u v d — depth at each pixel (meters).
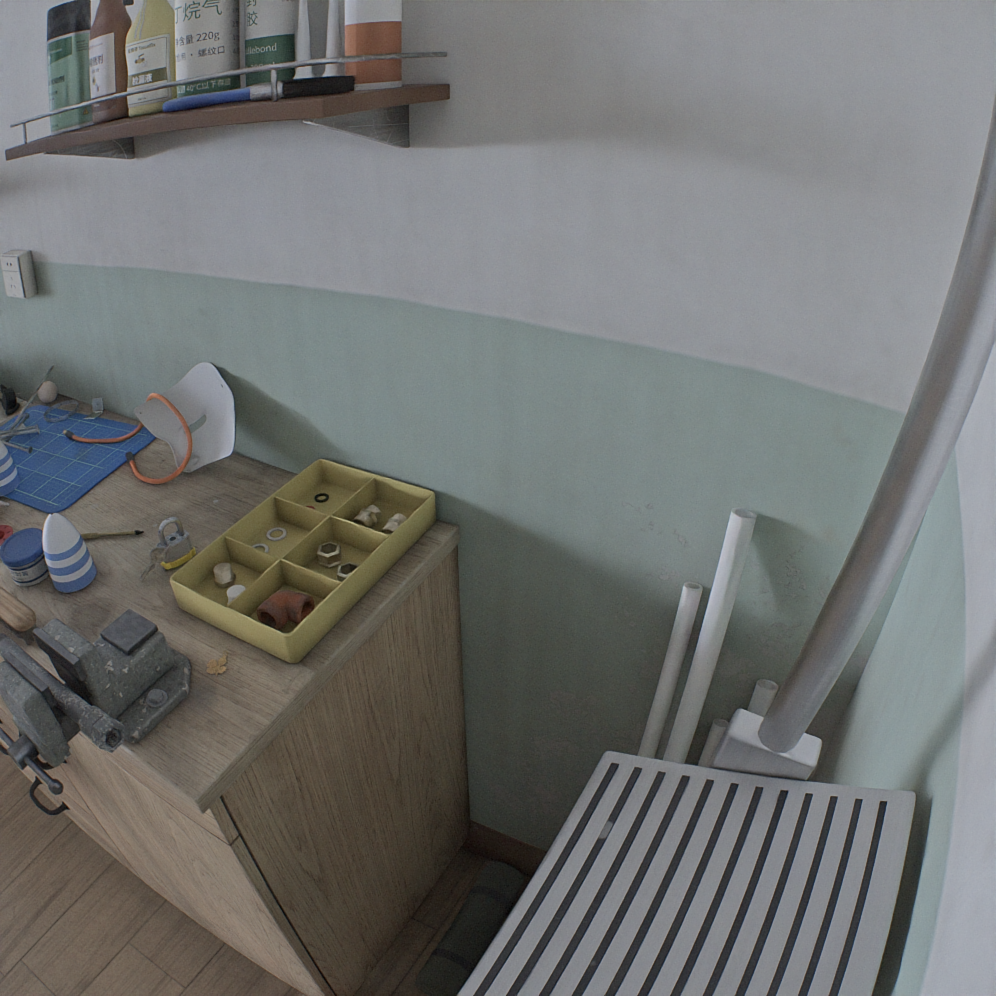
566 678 0.938
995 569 0.328
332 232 0.760
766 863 0.299
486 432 0.802
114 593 0.764
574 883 0.315
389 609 0.783
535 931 0.295
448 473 0.856
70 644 0.553
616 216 0.617
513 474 0.813
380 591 0.785
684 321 0.639
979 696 0.290
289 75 0.615
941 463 0.236
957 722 0.312
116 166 0.860
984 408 0.441
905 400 0.574
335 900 0.842
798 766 0.335
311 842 0.755
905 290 0.529
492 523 0.863
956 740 0.303
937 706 0.365
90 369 1.118
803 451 0.645
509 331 0.727
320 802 0.754
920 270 0.514
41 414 1.129
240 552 0.796
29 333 1.176
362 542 0.829
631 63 0.537
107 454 1.011
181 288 0.913
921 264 0.511
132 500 0.918
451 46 0.593
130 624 0.635
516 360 0.740
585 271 0.658
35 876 1.131
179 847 0.746
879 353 0.566
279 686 0.668
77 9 0.620
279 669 0.686
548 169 0.622
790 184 0.532
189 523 0.878
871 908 0.258
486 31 0.572
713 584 0.723
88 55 0.672
